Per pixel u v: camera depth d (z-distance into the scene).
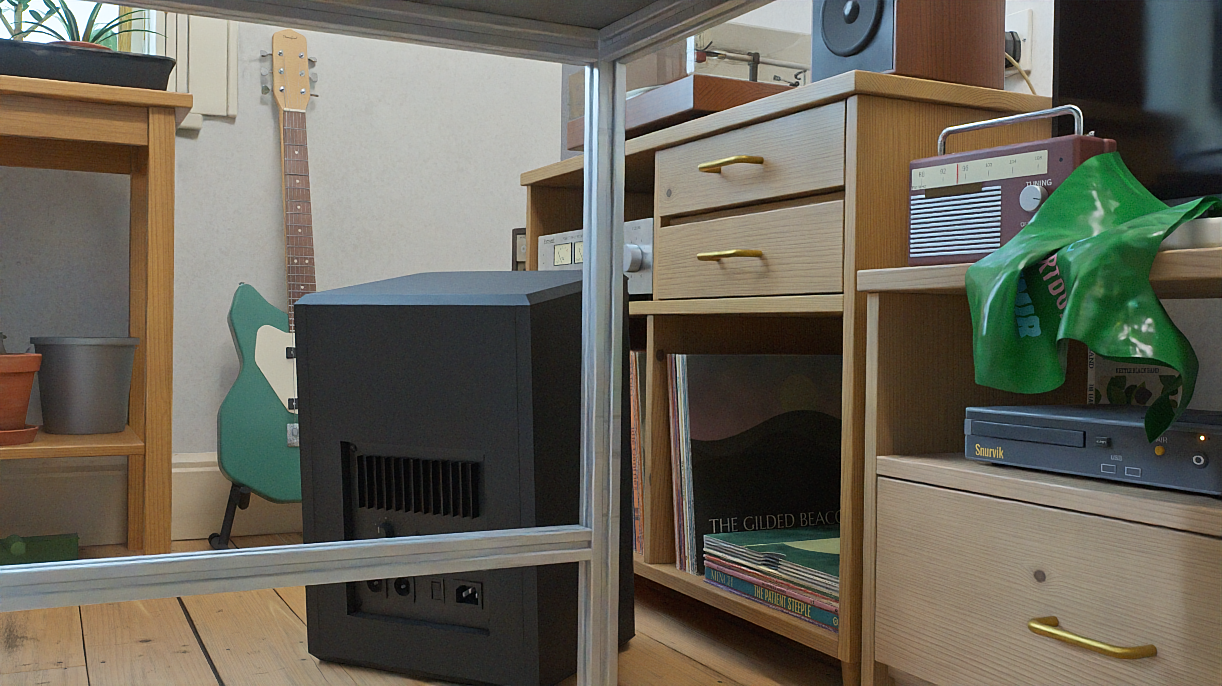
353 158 2.452
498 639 1.346
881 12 1.310
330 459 1.429
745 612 1.461
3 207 2.162
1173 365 0.883
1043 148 1.098
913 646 1.180
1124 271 0.919
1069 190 1.064
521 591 1.327
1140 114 1.230
